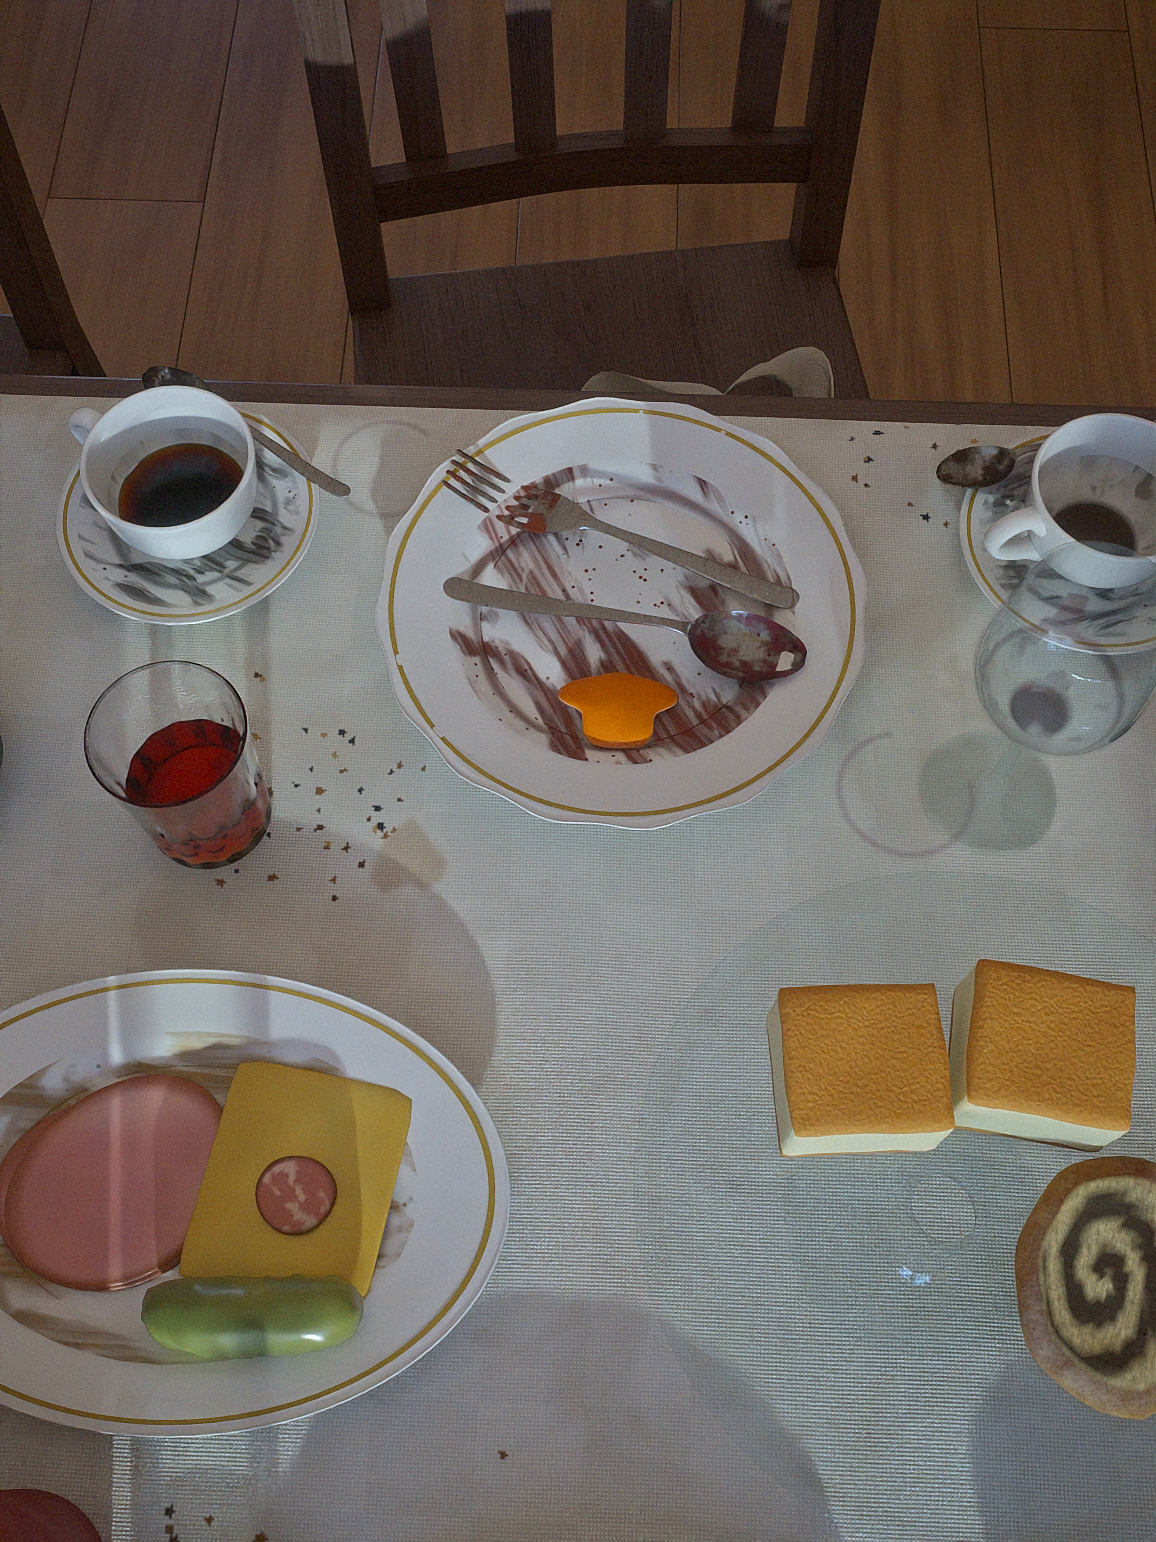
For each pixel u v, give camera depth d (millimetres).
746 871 769
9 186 1139
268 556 826
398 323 1285
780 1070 600
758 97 1185
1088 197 1925
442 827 779
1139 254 1889
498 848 774
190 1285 659
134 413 811
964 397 1806
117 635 823
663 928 757
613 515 844
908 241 1899
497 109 1988
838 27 1115
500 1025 738
